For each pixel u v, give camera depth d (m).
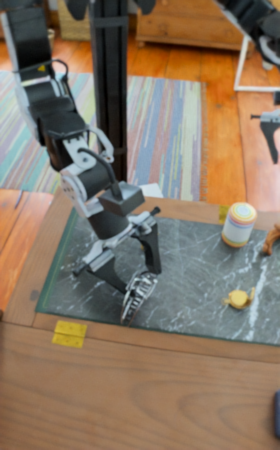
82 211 0.510
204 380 0.498
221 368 0.510
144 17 2.894
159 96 2.517
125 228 0.528
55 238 0.670
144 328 0.552
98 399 0.479
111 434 0.448
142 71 2.798
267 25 0.650
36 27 0.539
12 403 0.470
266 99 2.553
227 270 0.626
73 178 0.482
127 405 0.474
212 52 3.106
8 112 2.360
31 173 1.937
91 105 2.420
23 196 1.825
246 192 1.874
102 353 0.524
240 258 0.644
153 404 0.475
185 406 0.474
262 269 0.628
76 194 0.492
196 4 2.750
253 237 0.677
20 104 0.604
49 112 0.552
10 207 1.771
